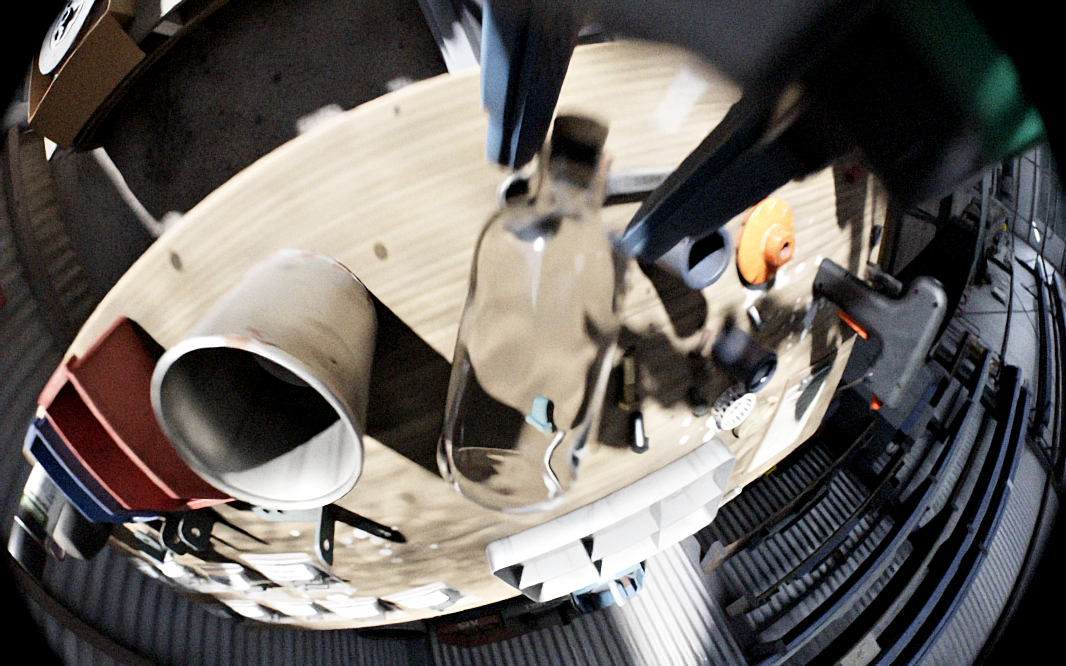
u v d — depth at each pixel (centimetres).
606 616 180.2
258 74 57.8
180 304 15.2
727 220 5.7
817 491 151.6
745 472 51.8
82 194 42.3
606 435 32.4
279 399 18.4
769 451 50.8
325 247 17.1
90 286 59.2
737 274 26.3
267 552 30.5
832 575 134.8
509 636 171.9
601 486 37.7
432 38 68.6
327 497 13.8
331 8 54.5
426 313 20.9
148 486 16.3
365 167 15.5
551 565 43.8
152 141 51.6
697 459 38.2
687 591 176.7
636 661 148.5
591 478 36.0
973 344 156.4
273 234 15.7
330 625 49.4
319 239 16.7
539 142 8.9
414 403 24.3
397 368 22.4
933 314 16.0
